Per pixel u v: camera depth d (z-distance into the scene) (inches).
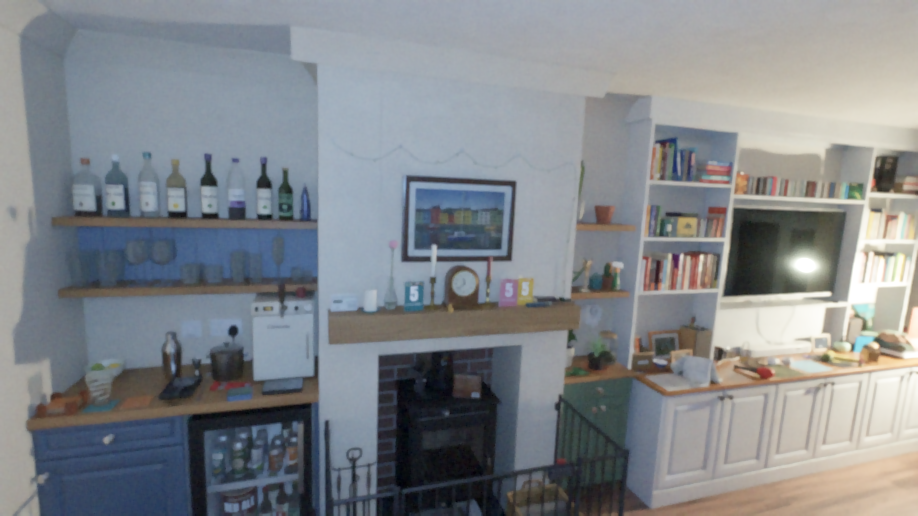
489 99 80.65
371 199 76.91
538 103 83.64
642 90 95.64
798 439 114.67
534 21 60.97
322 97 72.16
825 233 128.48
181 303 84.59
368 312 74.76
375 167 76.32
